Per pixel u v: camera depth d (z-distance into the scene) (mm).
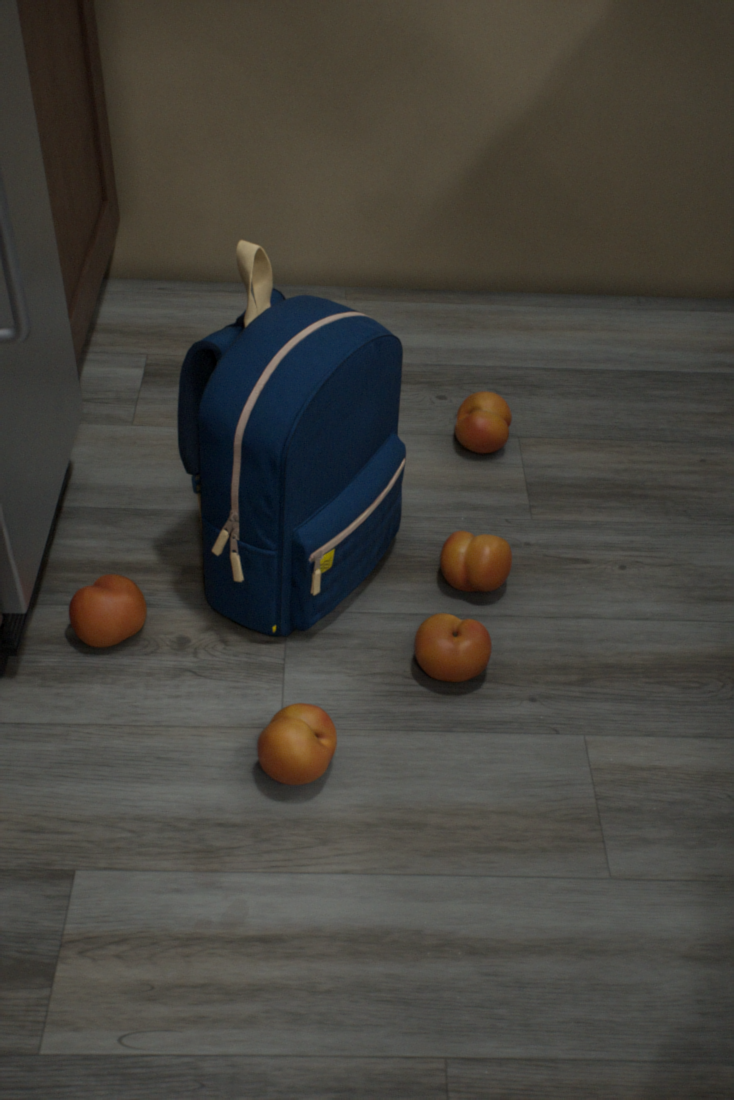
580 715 1332
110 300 1922
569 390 1796
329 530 1299
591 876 1182
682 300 2002
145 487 1586
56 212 1485
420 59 1719
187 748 1274
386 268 1963
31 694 1319
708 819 1239
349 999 1078
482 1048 1051
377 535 1410
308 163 1831
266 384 1194
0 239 975
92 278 1681
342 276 1974
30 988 1073
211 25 1684
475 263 1958
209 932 1120
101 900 1139
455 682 1359
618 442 1706
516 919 1144
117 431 1672
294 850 1188
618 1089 1032
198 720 1302
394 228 1911
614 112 1778
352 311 1297
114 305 1911
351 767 1265
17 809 1209
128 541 1507
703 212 1897
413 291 1986
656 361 1864
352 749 1283
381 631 1413
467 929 1134
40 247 1276
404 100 1762
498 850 1199
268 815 1217
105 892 1145
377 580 1476
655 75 1740
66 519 1532
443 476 1632
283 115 1777
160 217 1895
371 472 1360
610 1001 1089
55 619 1403
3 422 1145
